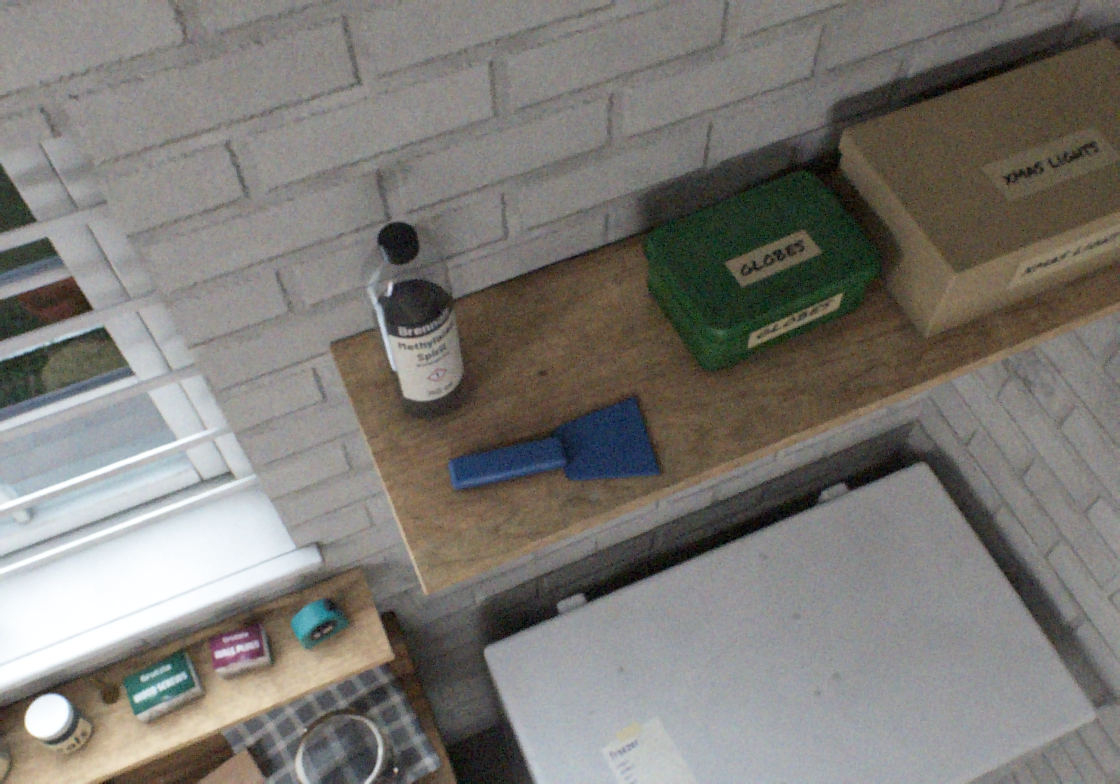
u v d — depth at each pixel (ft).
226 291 3.423
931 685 5.805
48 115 2.675
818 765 5.602
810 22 3.544
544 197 3.693
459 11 2.935
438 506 3.503
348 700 5.631
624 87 3.429
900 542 6.225
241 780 5.363
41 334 3.451
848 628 5.970
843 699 5.773
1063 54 3.966
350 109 3.048
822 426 3.652
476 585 6.122
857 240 3.687
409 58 2.992
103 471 4.147
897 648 5.910
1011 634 5.942
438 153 3.324
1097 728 6.255
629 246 4.033
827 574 6.131
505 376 3.751
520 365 3.773
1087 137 3.756
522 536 3.446
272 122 2.973
